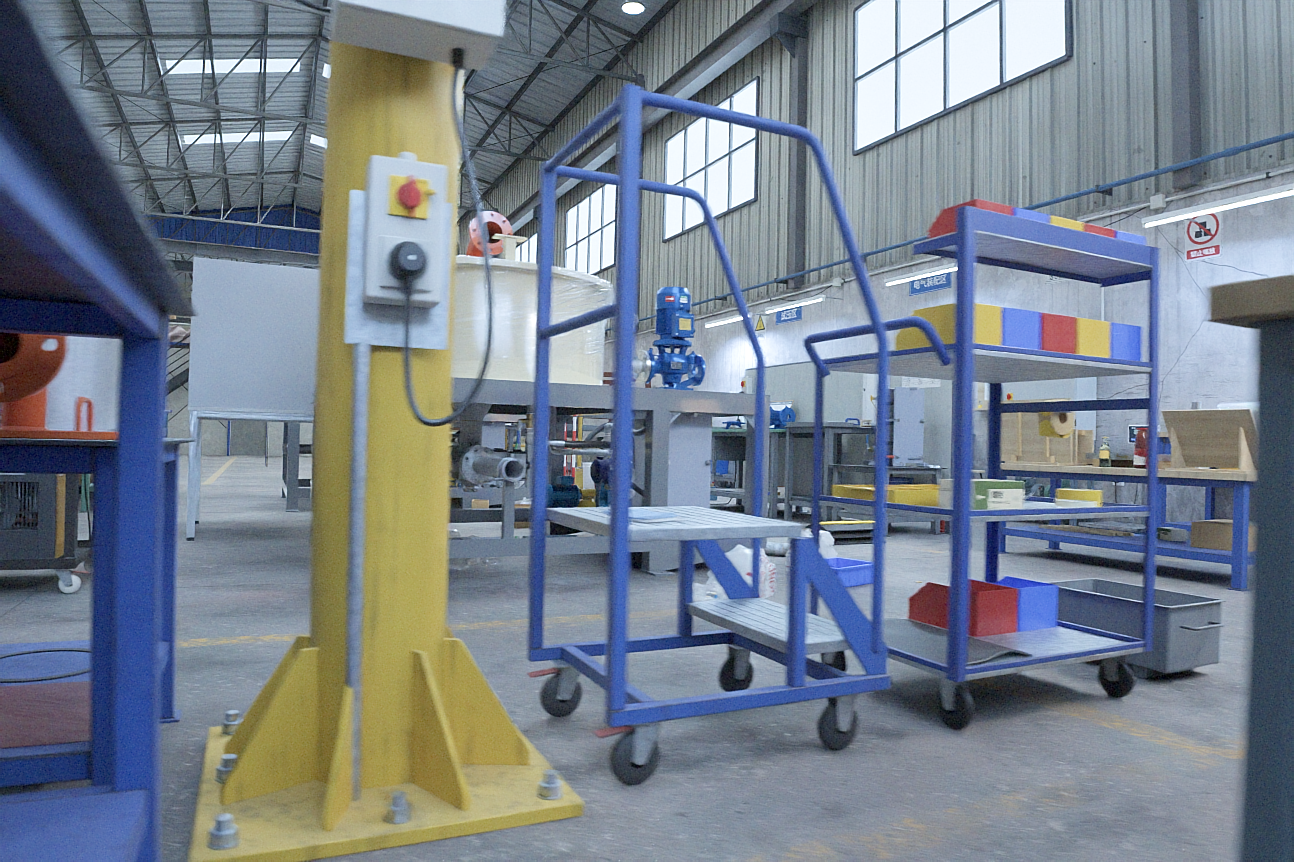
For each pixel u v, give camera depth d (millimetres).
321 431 1446
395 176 1342
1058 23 7382
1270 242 5687
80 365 1441
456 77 1397
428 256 1362
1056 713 1976
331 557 1423
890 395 6278
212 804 1317
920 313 1954
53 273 810
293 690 1404
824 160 1662
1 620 2597
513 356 3822
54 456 1109
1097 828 1359
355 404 1360
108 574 1133
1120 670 2088
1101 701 2073
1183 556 4063
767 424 4300
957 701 1839
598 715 1911
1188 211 5804
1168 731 1844
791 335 11035
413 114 1440
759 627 1791
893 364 2079
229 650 2366
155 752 1021
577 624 2864
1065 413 2450
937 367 2123
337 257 1432
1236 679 2277
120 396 1005
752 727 1853
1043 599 2287
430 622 1480
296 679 1408
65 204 513
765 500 4295
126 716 1006
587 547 3872
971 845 1301
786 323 11146
